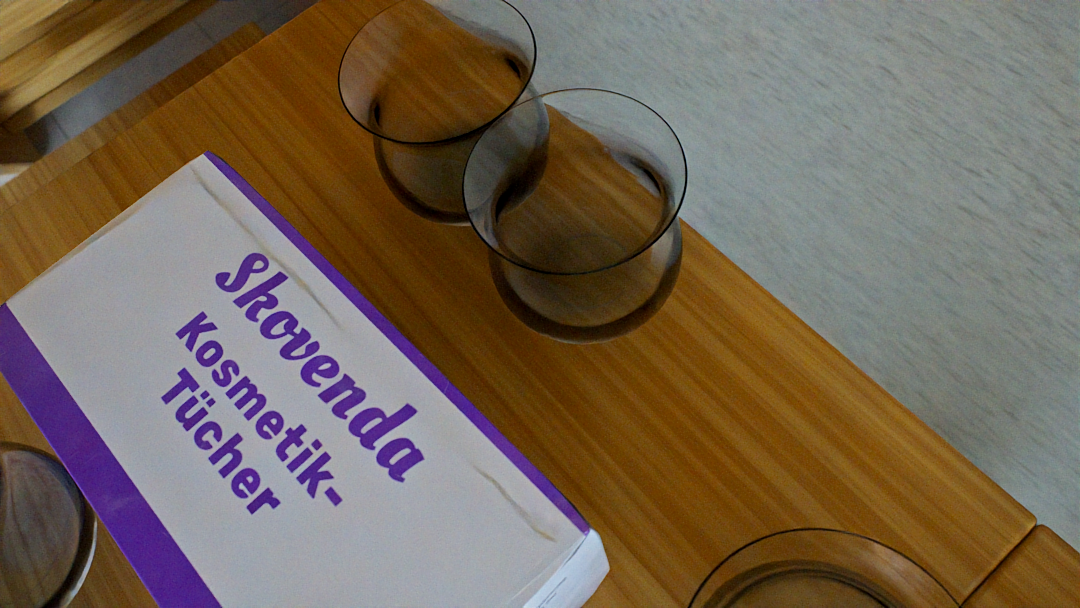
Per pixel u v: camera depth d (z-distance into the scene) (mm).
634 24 1282
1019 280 968
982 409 1194
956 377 1195
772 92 1115
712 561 330
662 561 333
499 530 276
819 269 1306
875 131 1003
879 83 947
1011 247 945
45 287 347
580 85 1570
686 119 1339
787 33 1017
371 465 292
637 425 360
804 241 1289
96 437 312
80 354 330
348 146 454
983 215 948
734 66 1146
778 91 1103
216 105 482
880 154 1022
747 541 332
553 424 366
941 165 951
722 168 1347
